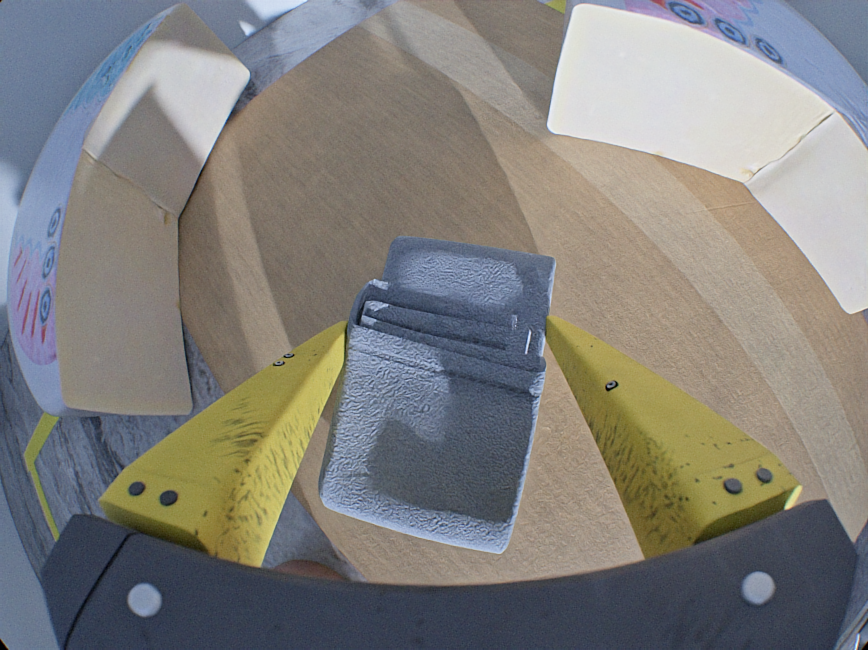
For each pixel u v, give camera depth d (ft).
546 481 0.579
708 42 0.339
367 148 0.738
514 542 0.565
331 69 0.806
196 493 0.199
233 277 0.725
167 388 0.624
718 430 0.238
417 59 0.775
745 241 0.598
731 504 0.165
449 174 0.701
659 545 0.207
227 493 0.214
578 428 0.588
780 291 0.568
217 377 0.689
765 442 0.523
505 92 0.725
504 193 0.680
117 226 0.557
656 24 0.352
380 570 0.582
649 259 0.622
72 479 0.724
